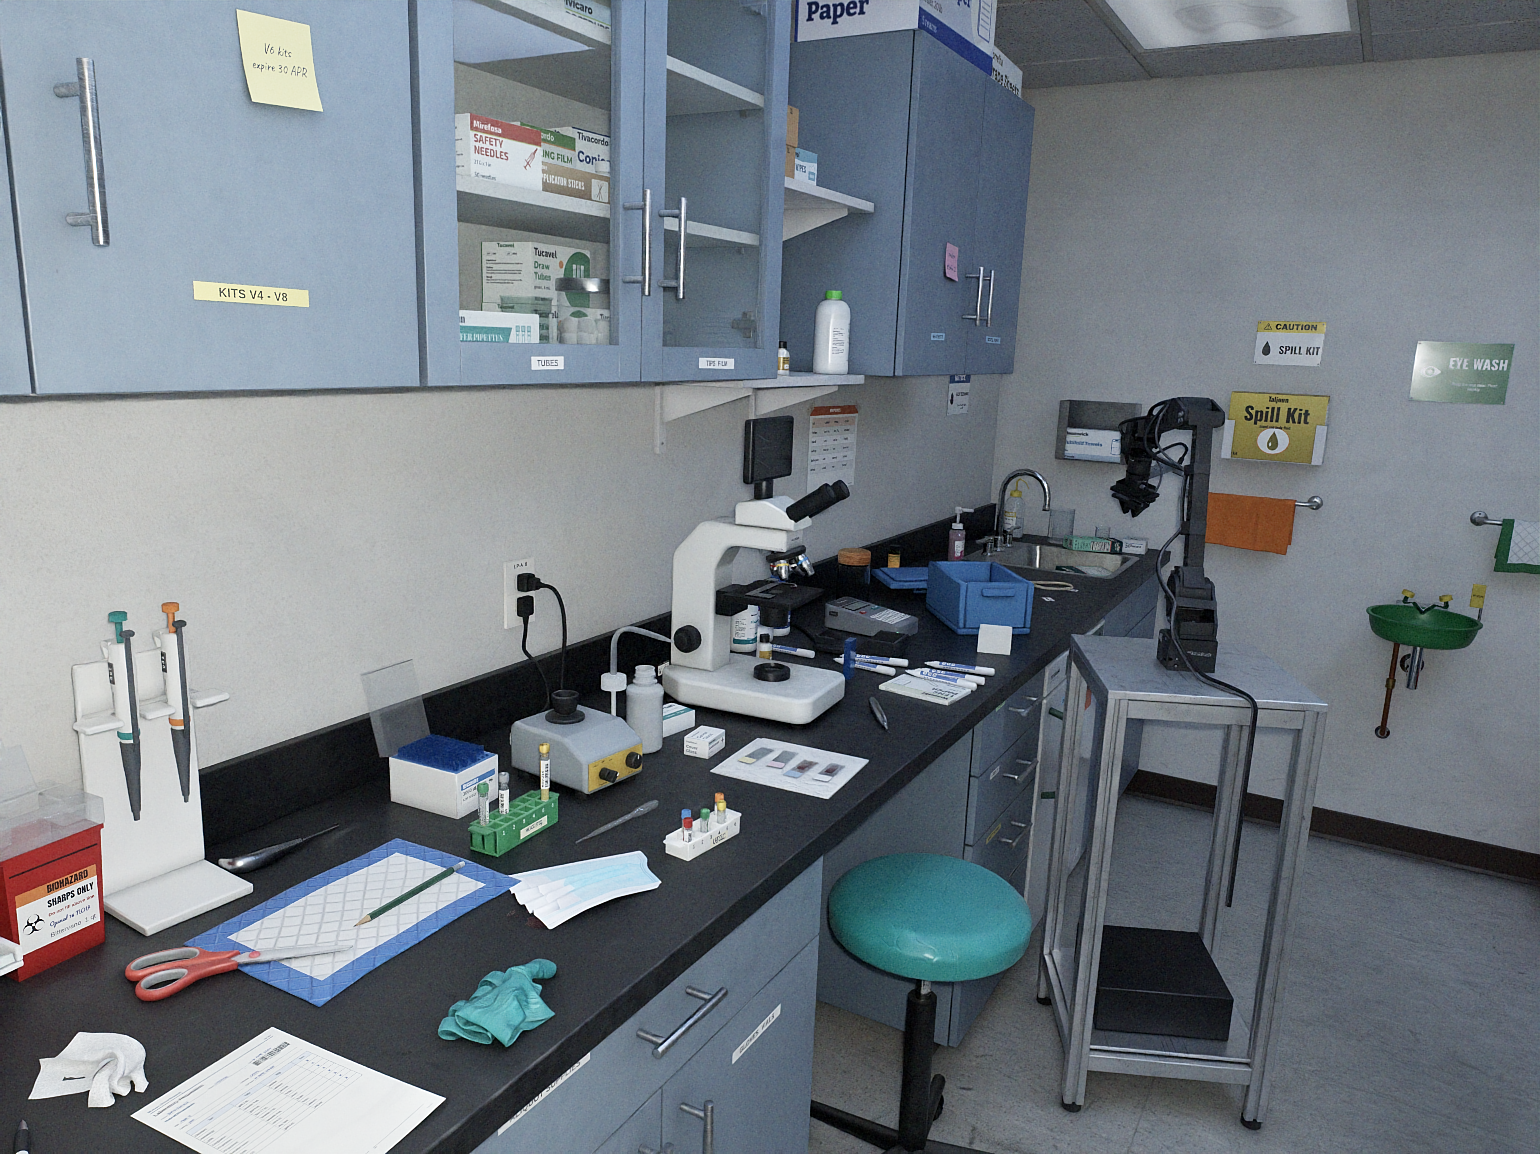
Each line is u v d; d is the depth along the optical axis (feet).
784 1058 5.096
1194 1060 7.434
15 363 2.799
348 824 4.813
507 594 6.026
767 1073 4.953
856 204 7.380
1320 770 11.996
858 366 7.935
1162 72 11.324
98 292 2.952
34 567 3.892
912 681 7.089
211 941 3.851
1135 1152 7.200
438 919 4.051
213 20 3.124
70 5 2.797
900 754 5.886
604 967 3.800
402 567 5.372
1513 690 10.980
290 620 4.852
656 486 7.157
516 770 5.475
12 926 3.540
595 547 6.683
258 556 4.669
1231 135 11.389
